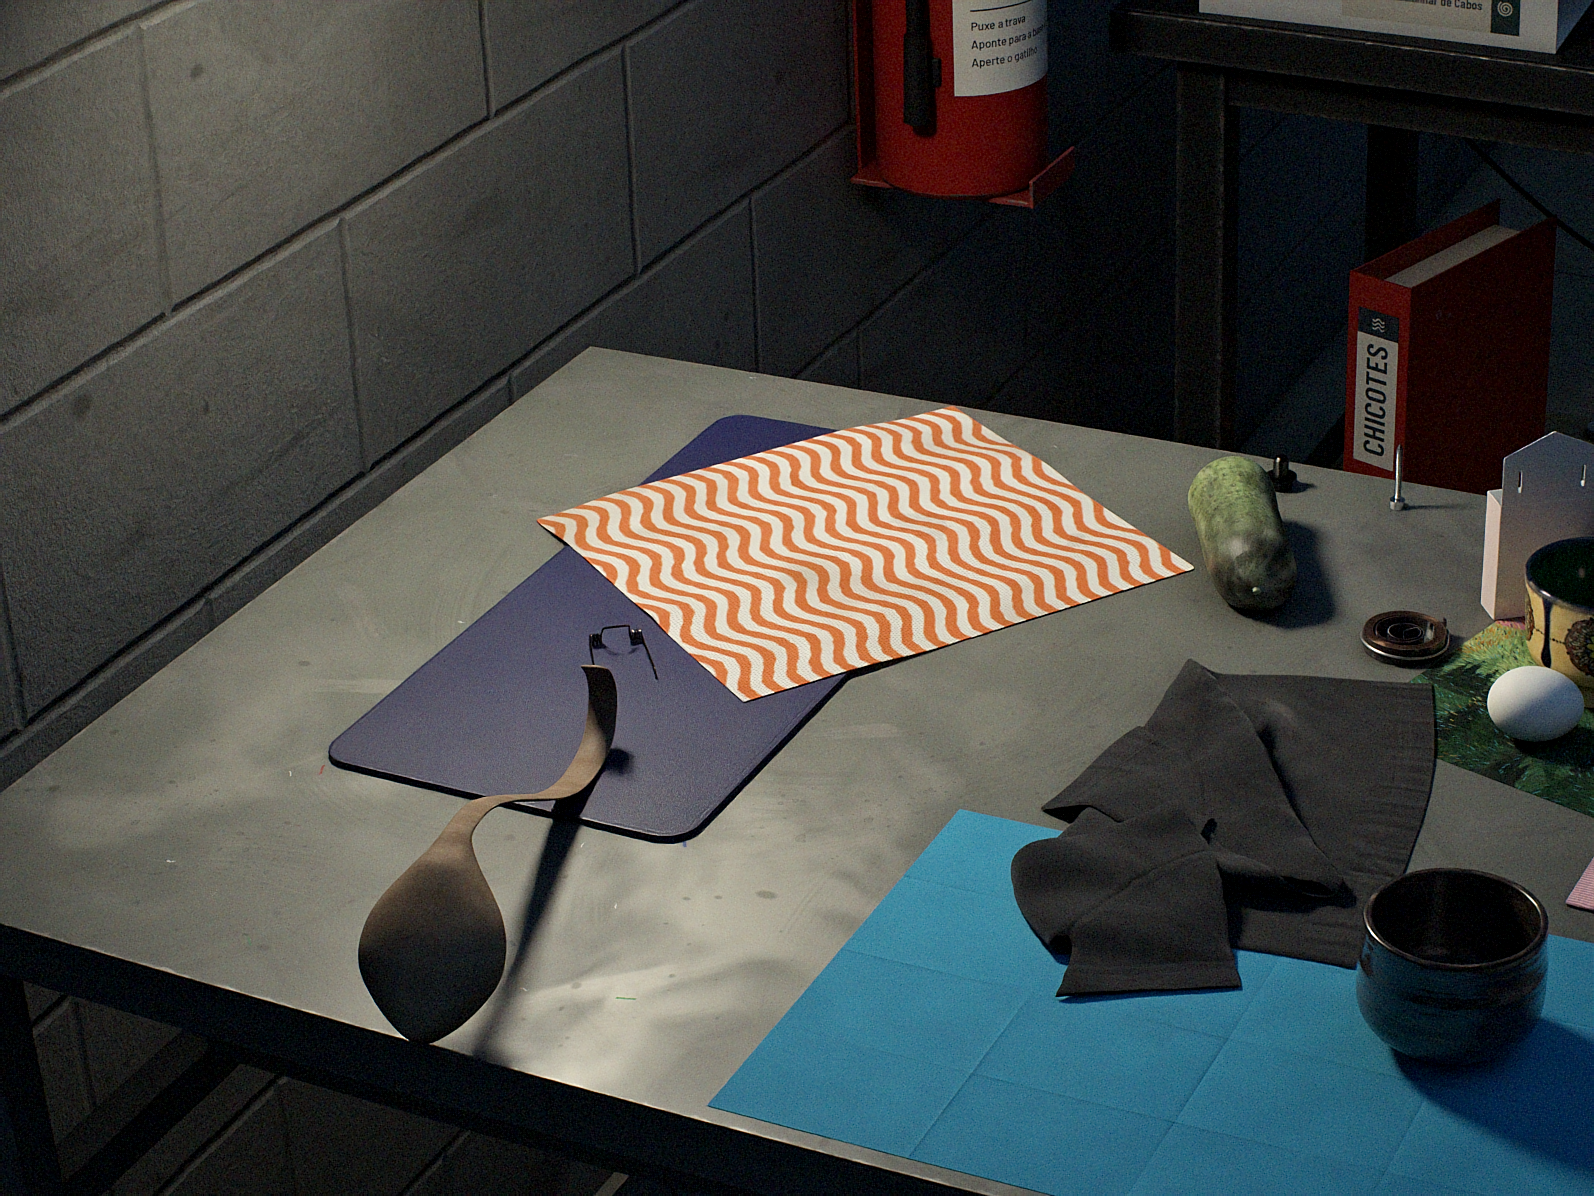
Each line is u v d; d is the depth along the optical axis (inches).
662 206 105.01
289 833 70.83
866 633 77.65
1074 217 138.60
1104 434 87.60
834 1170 60.24
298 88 85.32
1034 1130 60.52
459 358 95.34
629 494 84.84
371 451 91.91
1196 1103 61.05
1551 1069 61.45
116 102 78.34
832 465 85.97
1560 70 114.47
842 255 118.11
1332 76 118.56
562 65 97.60
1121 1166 59.43
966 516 83.01
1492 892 62.52
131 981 66.76
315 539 90.09
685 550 81.87
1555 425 148.29
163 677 77.32
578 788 71.12
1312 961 65.10
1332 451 148.16
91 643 81.47
